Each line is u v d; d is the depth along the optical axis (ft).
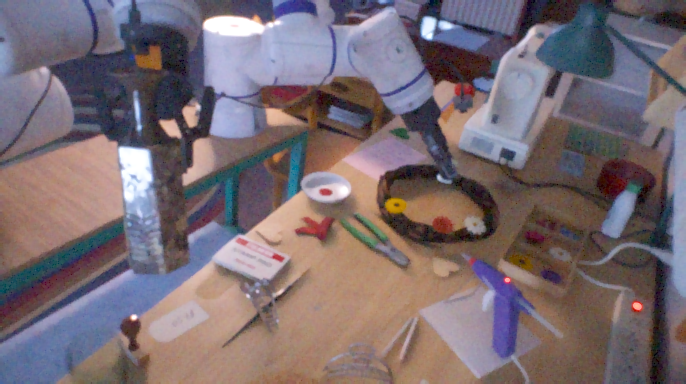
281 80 4.697
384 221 3.609
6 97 3.050
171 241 1.837
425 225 3.418
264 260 3.053
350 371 2.546
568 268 3.368
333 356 2.606
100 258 6.354
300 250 3.236
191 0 2.068
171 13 1.974
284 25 3.189
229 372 2.448
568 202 4.161
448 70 10.971
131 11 1.765
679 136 2.598
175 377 2.388
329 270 3.122
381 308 2.923
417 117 3.205
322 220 3.425
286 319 2.762
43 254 3.235
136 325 2.315
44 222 3.467
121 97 1.992
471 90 5.556
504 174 4.398
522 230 3.718
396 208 3.476
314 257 3.200
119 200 3.769
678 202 2.076
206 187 4.273
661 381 2.800
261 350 2.576
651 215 4.171
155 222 1.778
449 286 3.150
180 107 1.949
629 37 5.817
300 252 3.220
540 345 2.857
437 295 3.071
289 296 2.902
